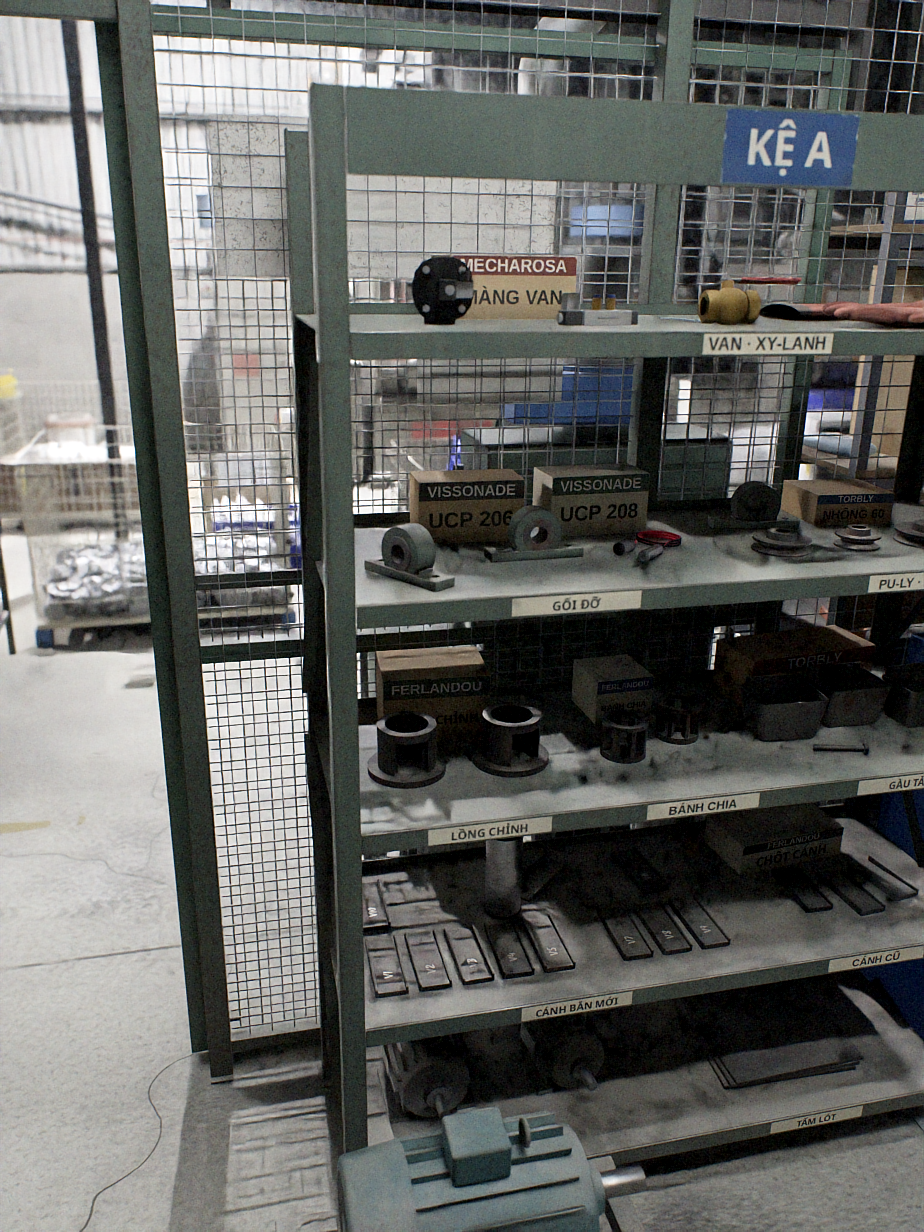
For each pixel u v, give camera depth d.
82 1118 2.153
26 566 6.011
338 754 1.508
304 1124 2.145
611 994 1.789
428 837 1.593
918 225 2.177
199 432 9.706
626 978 1.823
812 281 2.039
